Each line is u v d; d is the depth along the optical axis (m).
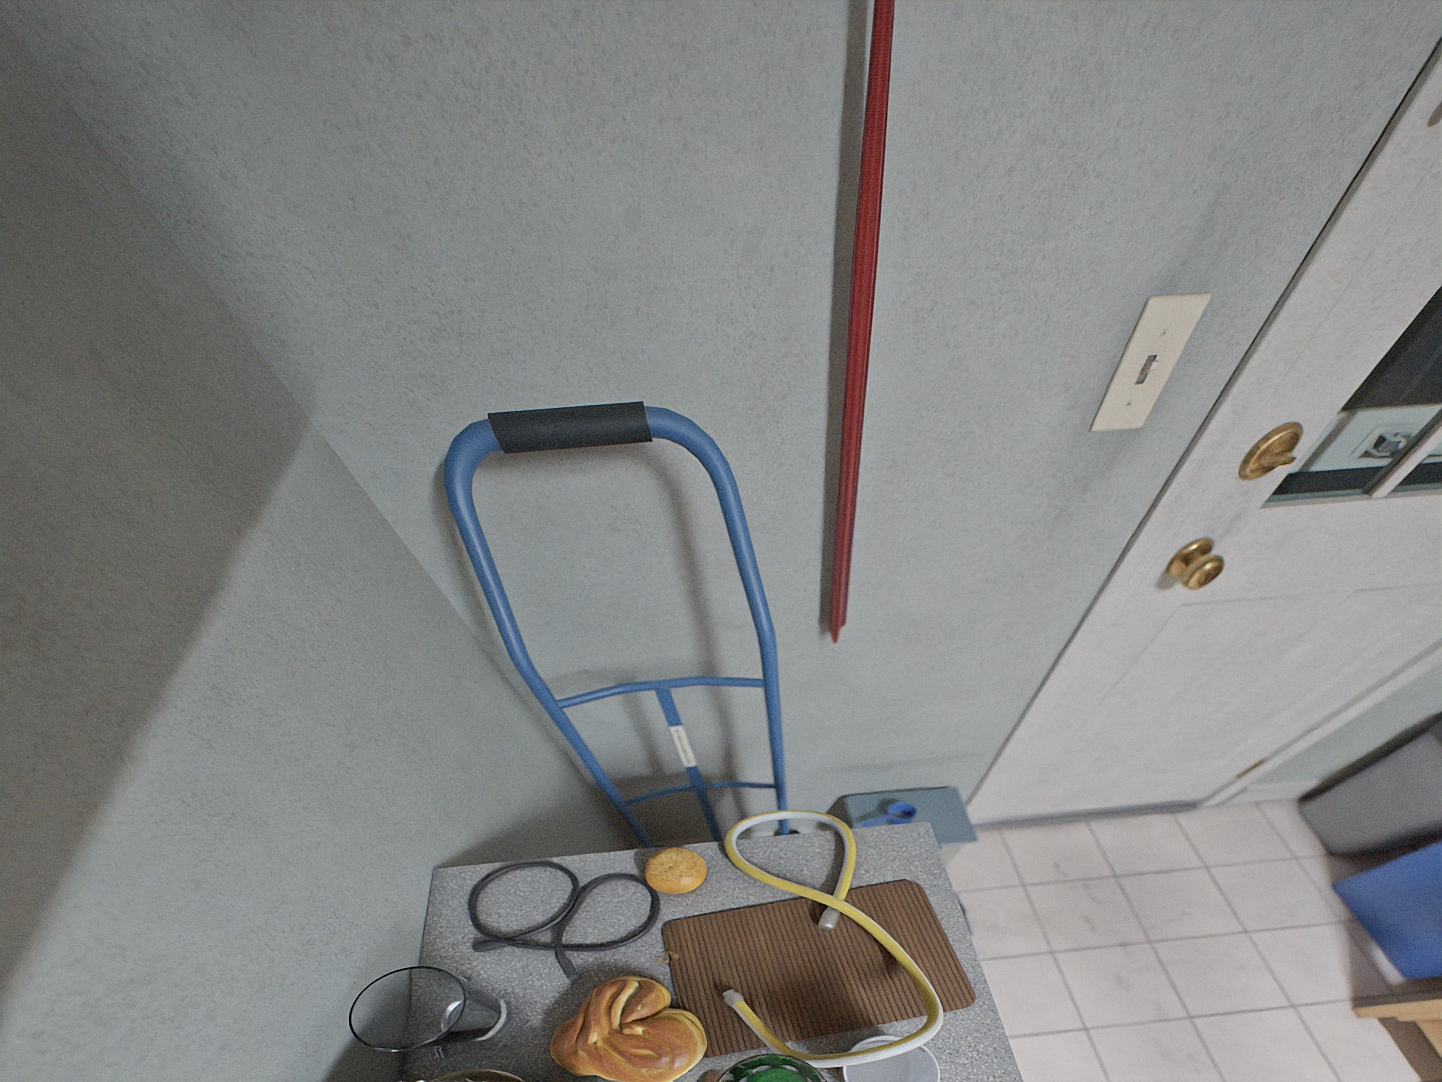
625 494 0.627
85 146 0.360
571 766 1.115
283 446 0.487
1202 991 1.421
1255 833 1.649
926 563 0.758
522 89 0.368
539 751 0.958
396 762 0.563
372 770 0.525
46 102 0.341
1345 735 1.370
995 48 0.372
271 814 0.407
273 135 0.374
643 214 0.426
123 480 0.346
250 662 0.413
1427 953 1.357
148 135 0.369
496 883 0.578
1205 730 1.284
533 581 0.720
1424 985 1.420
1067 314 0.513
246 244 0.419
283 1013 0.388
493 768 0.774
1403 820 1.401
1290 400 0.607
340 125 0.373
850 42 0.364
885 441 0.602
